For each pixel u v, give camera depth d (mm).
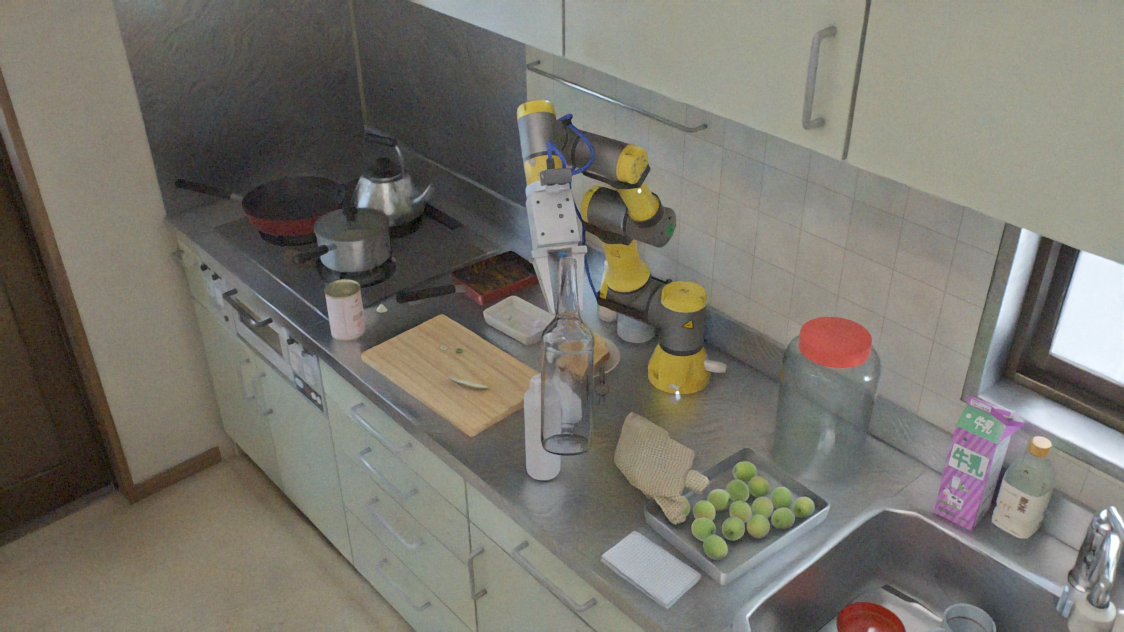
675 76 1515
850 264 1869
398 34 2739
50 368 2834
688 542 1735
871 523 1797
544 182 1588
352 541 2627
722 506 1774
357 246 2375
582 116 2287
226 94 2723
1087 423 1693
